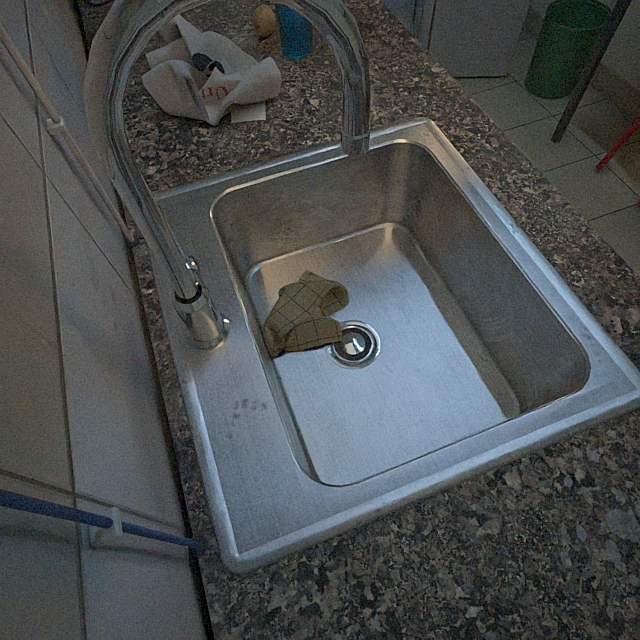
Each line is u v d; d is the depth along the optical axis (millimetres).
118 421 367
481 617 388
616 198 1773
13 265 284
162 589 337
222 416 487
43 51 556
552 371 569
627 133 1685
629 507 426
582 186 1813
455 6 1937
